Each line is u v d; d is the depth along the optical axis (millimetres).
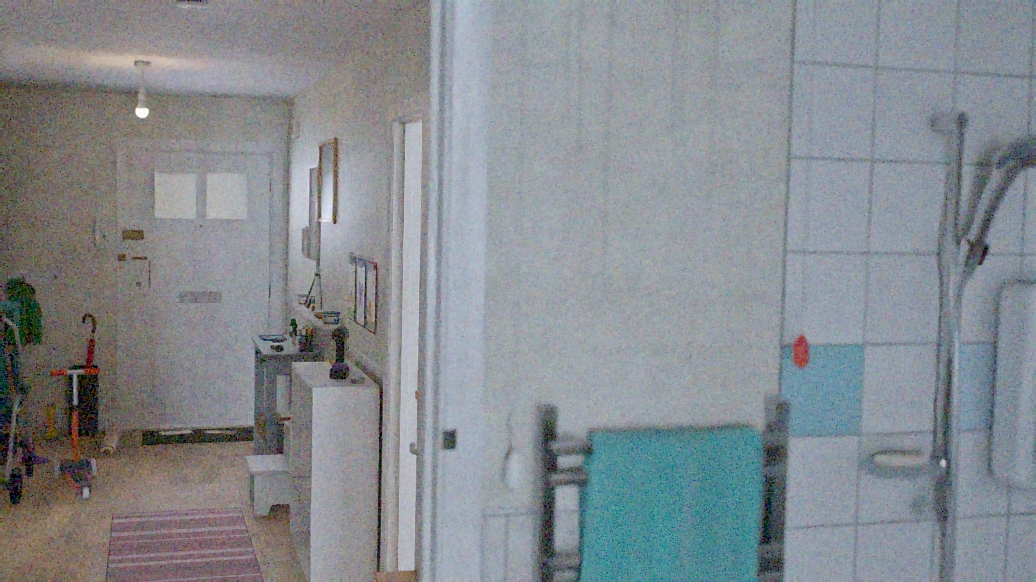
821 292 1929
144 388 8602
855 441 1968
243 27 5096
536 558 1745
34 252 8324
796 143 1897
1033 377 1949
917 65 1950
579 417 1833
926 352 1995
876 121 1936
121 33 5373
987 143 2000
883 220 1953
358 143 5710
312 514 4964
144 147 8470
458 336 1757
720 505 1797
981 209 1842
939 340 2001
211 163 8625
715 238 1878
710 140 1864
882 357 1971
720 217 1878
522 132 1607
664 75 1834
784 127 1899
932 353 1999
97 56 6277
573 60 1790
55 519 6160
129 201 8481
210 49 5872
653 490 1769
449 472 1769
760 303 1909
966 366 2020
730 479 1801
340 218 6263
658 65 1830
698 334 1881
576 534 1841
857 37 1915
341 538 5007
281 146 8745
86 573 5290
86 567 5375
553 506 1743
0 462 6591
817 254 1922
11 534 5869
